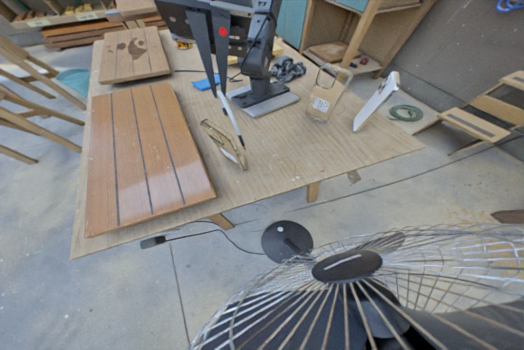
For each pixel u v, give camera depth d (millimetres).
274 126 416
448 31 1150
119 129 376
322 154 365
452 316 107
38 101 1697
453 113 1078
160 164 320
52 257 911
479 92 1155
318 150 371
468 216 958
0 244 957
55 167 1240
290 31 1805
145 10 957
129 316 767
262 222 977
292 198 1051
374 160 352
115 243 280
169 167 316
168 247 920
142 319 760
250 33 312
